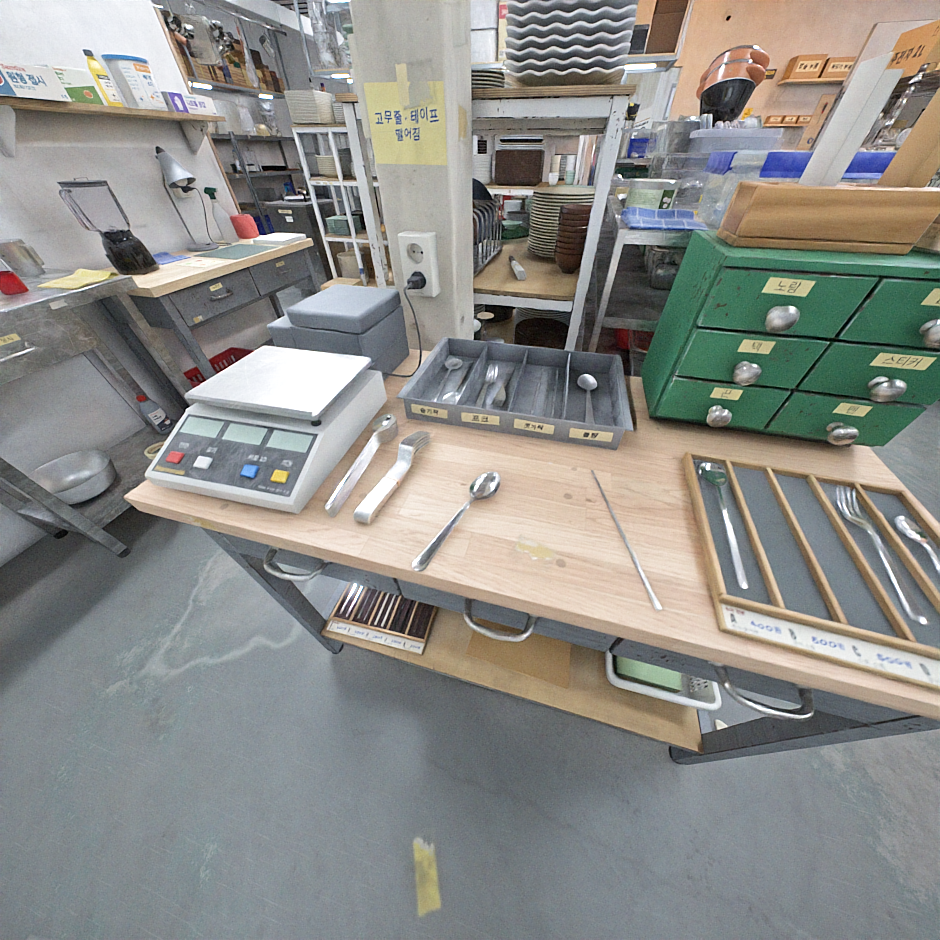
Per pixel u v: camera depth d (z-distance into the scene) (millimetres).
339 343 658
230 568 1315
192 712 978
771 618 361
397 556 425
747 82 986
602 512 477
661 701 839
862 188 393
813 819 825
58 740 931
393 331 738
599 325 781
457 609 540
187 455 490
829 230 422
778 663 337
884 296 407
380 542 440
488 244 1369
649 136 2057
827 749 922
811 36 4064
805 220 421
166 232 1644
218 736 938
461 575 406
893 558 414
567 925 711
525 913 722
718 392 537
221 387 523
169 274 1381
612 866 770
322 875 759
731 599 365
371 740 933
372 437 548
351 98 720
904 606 368
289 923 712
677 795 855
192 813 829
